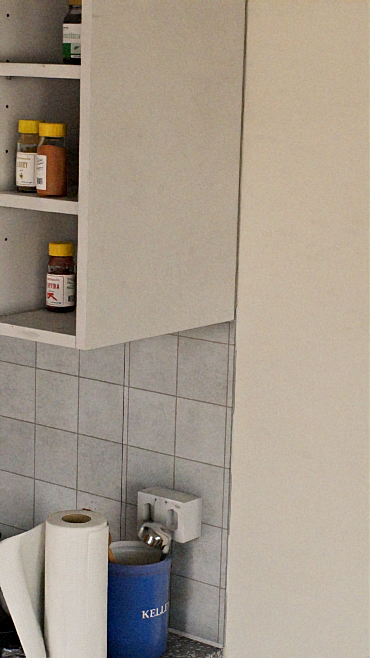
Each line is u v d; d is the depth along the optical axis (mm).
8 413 2615
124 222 2039
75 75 1974
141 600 2292
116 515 2487
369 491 2183
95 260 2001
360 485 2191
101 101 1967
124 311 2065
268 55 2196
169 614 2442
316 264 2190
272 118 2205
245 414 2305
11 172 2135
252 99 2223
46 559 2176
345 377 2183
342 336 2178
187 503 2339
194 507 2356
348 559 2220
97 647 2186
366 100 2104
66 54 2128
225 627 2380
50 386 2544
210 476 2353
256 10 2199
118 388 2449
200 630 2405
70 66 1978
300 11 2152
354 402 2179
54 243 2182
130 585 2285
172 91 2085
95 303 2013
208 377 2330
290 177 2199
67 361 2512
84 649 2176
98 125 1969
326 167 2158
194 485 2375
